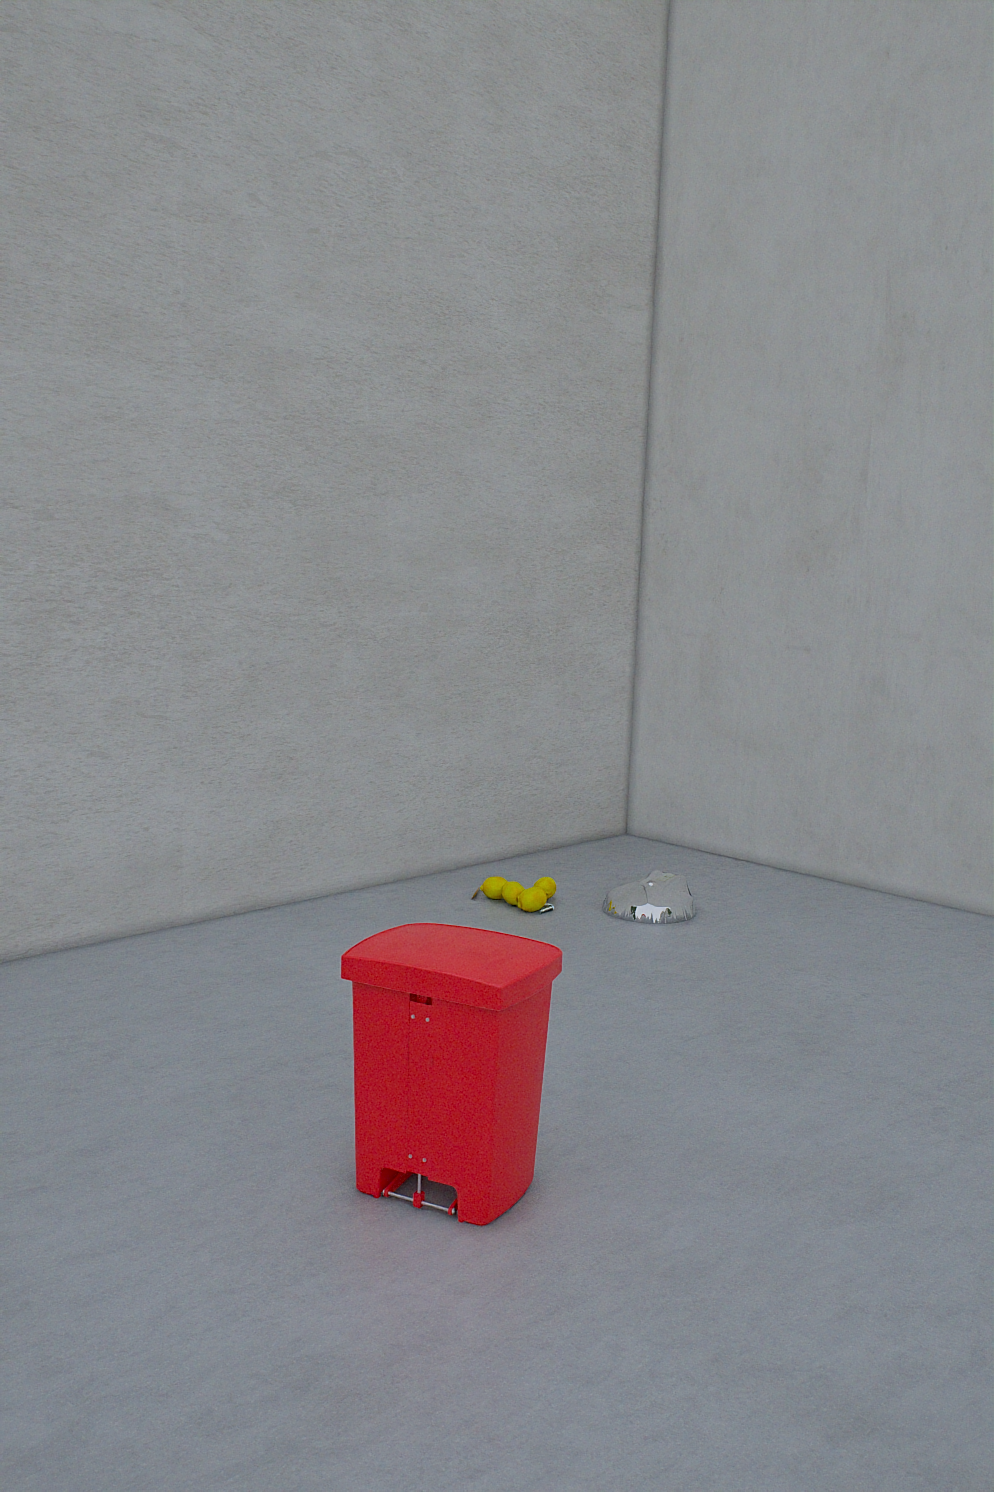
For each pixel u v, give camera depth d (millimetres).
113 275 3467
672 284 4989
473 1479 1622
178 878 3858
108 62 3381
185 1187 2323
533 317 4602
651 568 5171
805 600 4697
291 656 4045
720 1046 3080
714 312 4867
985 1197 2391
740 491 4852
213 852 3934
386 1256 2122
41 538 3420
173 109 3527
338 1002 3283
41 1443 1658
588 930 3983
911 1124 2690
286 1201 2287
